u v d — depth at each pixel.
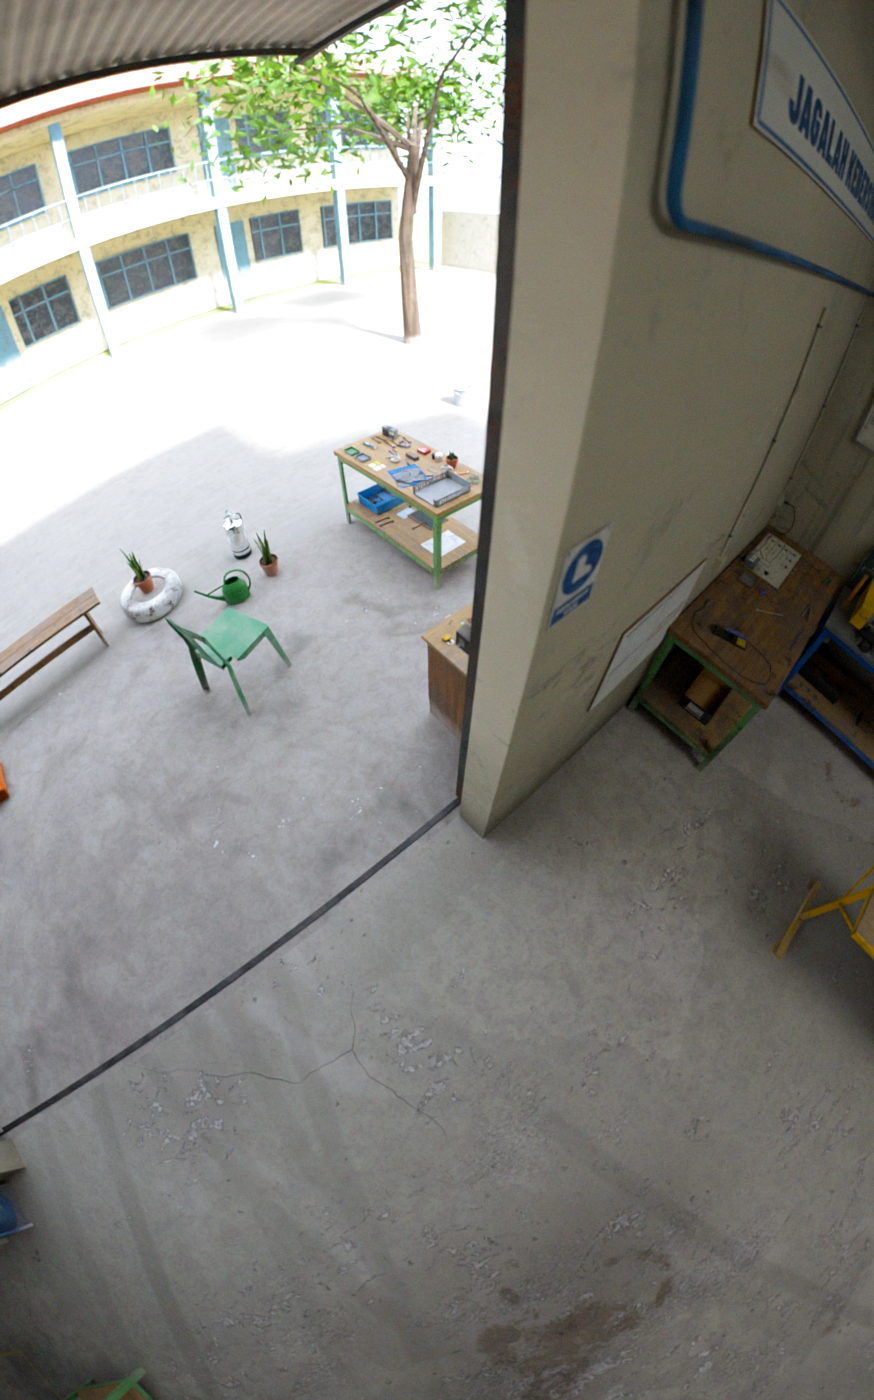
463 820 2.832
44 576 4.229
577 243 0.553
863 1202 1.251
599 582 1.356
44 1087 1.823
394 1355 1.095
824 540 2.836
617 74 0.290
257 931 2.468
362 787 2.953
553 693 1.765
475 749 2.082
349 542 4.222
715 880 2.563
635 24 0.206
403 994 2.297
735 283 0.759
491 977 2.340
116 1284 1.164
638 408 0.868
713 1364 0.805
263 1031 2.167
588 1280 1.344
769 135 0.428
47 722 3.220
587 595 1.341
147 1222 1.464
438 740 3.127
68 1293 1.027
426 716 3.225
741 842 2.681
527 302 0.697
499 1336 1.166
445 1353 1.105
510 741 1.784
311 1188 1.699
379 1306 1.298
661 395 0.892
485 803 2.376
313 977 2.340
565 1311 1.236
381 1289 1.364
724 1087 1.895
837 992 2.084
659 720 3.183
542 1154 1.801
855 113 0.419
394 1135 1.882
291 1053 2.110
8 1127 1.616
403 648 3.541
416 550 3.841
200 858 2.691
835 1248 1.114
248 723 3.208
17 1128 1.631
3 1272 0.965
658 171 0.432
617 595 1.553
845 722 2.908
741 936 2.362
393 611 3.744
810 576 2.820
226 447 5.424
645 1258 1.381
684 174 0.412
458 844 2.753
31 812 2.806
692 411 1.043
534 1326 1.193
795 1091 1.802
